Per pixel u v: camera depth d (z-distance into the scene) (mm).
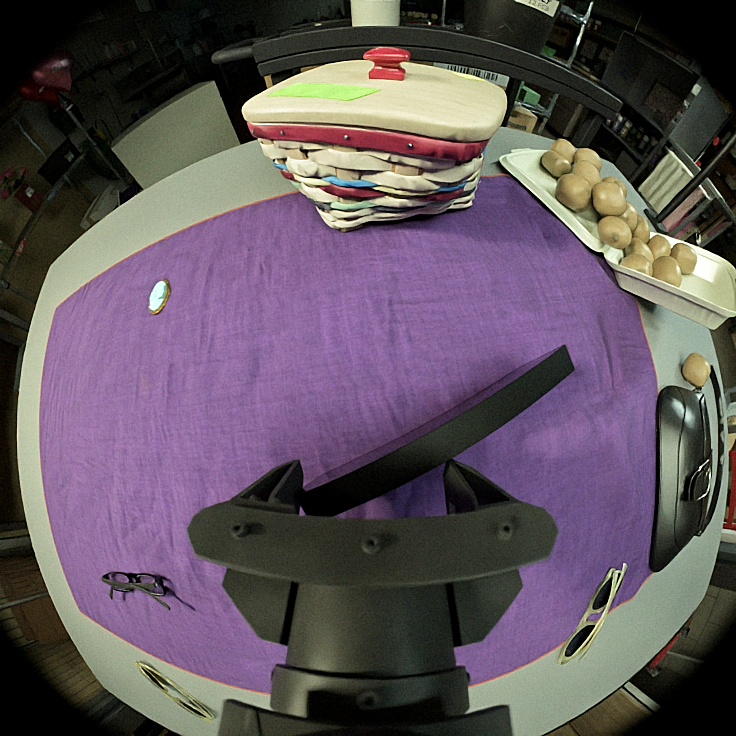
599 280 201
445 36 164
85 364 209
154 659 103
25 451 174
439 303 208
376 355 199
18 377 474
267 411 190
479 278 210
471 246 223
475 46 173
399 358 197
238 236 236
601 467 162
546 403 177
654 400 174
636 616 95
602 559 138
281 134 133
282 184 258
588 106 222
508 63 194
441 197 168
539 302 207
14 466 371
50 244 674
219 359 202
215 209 254
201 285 223
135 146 646
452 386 191
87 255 268
